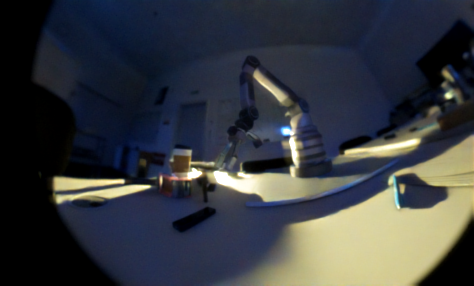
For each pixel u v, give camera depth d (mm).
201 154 1730
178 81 2753
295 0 1702
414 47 991
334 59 2788
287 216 141
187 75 2834
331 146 1685
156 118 2152
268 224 123
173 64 2743
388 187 104
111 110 1444
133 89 2302
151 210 95
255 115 371
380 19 1609
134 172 1105
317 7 1810
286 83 2418
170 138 1877
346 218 90
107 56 1211
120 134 1643
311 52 2916
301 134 439
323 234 75
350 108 2008
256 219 141
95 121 907
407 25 972
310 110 2063
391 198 75
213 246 65
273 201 195
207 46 2512
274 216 147
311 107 2093
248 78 440
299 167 372
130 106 2155
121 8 762
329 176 283
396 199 61
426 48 722
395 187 84
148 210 90
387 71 1909
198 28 1997
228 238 85
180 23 1744
